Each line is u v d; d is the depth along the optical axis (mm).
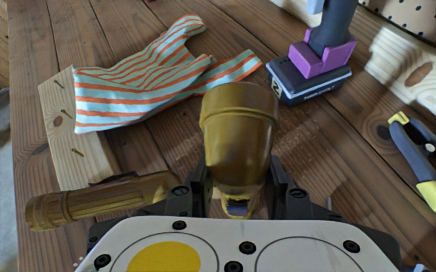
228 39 446
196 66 355
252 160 112
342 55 291
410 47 283
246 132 115
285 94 330
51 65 488
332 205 276
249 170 113
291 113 348
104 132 371
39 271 272
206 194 125
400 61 306
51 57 504
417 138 295
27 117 415
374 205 267
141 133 361
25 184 340
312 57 295
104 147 323
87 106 296
